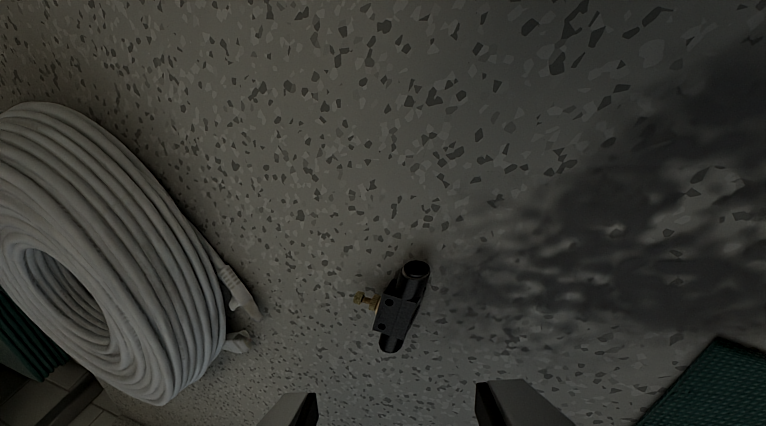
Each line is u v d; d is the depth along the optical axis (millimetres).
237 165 156
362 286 163
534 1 85
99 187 159
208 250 195
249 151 149
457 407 181
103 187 159
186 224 180
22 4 161
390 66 107
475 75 98
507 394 73
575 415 149
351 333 186
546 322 131
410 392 191
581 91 90
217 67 134
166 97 153
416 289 140
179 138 163
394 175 126
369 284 161
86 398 590
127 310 178
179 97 150
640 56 82
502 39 92
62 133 164
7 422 628
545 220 111
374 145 123
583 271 115
